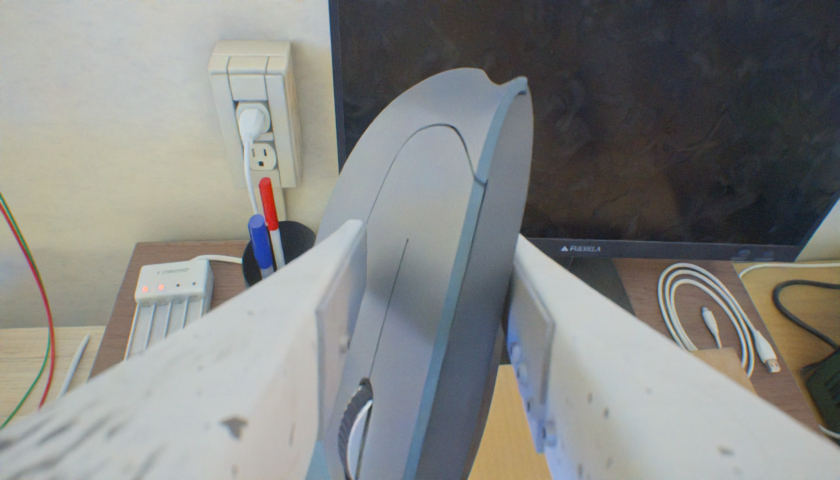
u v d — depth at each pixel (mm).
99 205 589
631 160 419
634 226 467
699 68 367
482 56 358
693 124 398
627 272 623
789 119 397
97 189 574
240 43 475
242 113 468
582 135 402
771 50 360
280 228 501
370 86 370
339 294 75
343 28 342
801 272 727
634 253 488
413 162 113
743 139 408
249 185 459
